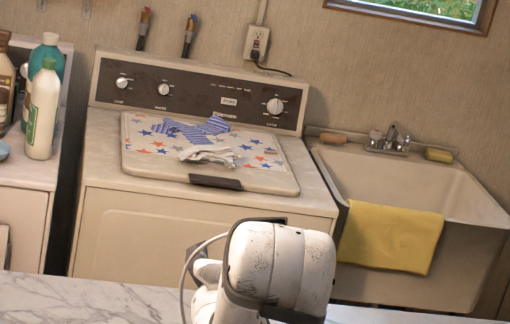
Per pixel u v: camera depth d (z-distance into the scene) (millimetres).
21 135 2457
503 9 3103
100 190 2316
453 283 2842
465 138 3281
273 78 2887
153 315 2091
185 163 2463
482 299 3577
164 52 2998
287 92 2895
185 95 2835
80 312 2039
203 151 2463
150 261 2414
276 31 3023
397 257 2740
